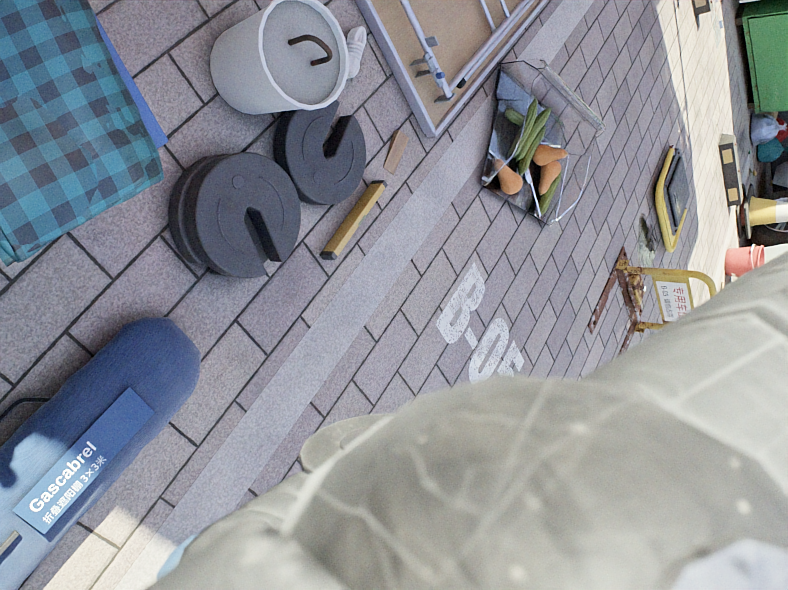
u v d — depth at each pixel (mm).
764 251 4091
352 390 1372
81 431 829
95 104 550
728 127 3987
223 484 1127
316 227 1251
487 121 1689
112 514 962
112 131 563
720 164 3847
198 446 1081
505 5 1599
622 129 2457
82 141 544
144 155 597
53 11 513
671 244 2933
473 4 1568
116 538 969
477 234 1696
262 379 1179
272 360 1194
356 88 1300
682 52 3067
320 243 1263
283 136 1122
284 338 1212
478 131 1659
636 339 2782
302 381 1256
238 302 1123
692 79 3233
